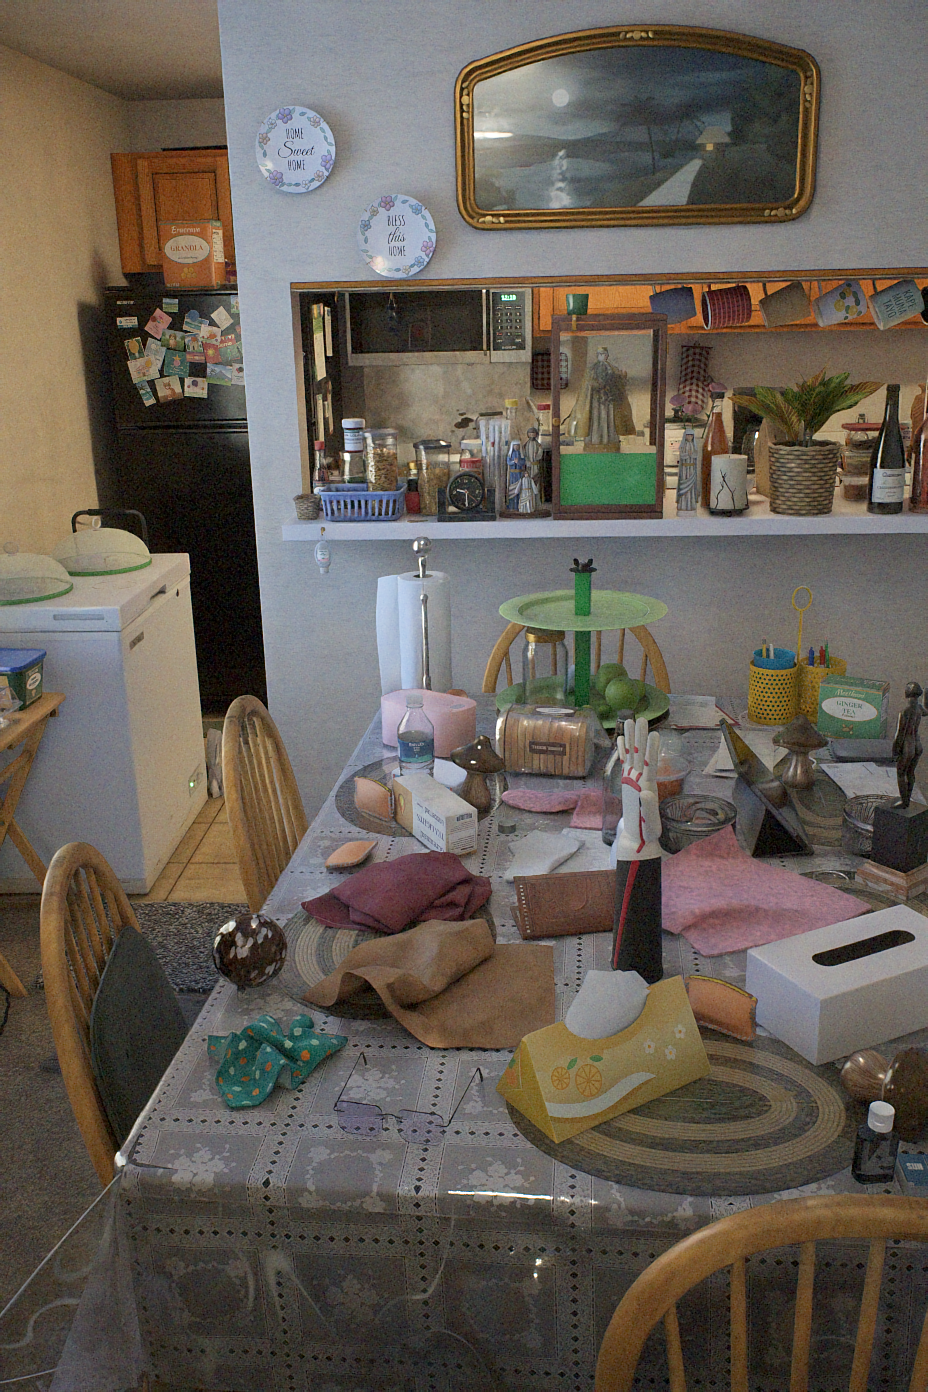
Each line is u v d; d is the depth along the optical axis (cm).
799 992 151.8
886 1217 100.6
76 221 475.8
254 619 505.2
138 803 359.3
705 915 183.8
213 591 502.7
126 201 518.9
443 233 304.1
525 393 562.9
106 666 346.8
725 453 311.3
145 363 476.5
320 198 303.2
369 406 568.3
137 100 534.0
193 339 472.9
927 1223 100.4
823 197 297.3
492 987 168.3
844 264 301.5
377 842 211.4
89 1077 159.0
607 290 517.6
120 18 376.0
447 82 294.2
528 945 180.2
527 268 305.5
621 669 273.8
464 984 170.5
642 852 165.8
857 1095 142.1
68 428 466.5
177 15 373.8
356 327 520.0
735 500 302.8
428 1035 158.9
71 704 350.7
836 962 167.9
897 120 291.6
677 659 332.6
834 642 329.0
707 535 303.6
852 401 294.8
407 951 174.8
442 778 237.7
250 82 296.4
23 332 425.9
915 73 288.5
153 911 356.7
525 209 299.7
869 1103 142.4
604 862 205.7
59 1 352.6
